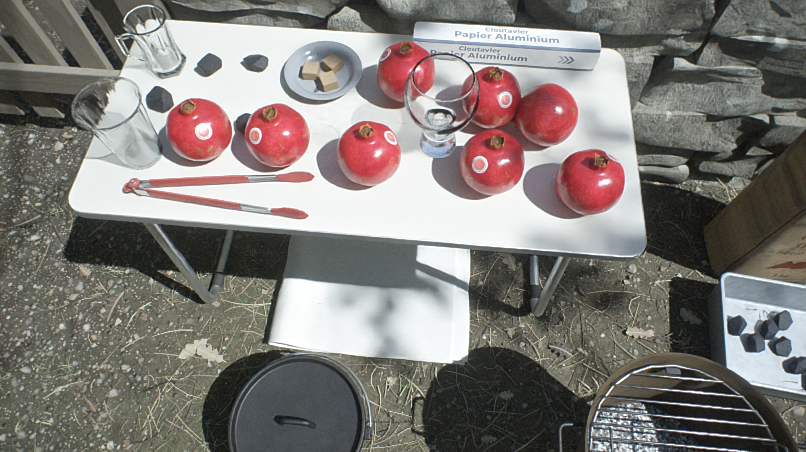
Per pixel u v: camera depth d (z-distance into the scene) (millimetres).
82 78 1331
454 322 1303
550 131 830
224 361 1284
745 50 1096
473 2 1046
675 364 938
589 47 929
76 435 1221
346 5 1120
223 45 995
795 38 1057
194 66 973
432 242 820
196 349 1304
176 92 946
